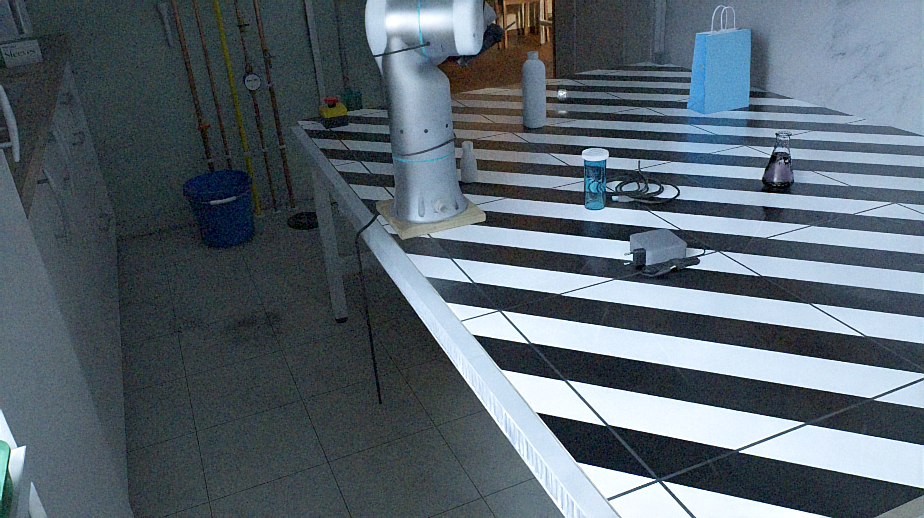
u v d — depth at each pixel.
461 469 1.878
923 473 0.811
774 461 0.844
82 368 1.564
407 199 1.473
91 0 2.944
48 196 1.692
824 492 0.797
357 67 3.481
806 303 1.141
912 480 0.803
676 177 1.646
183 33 3.046
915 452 0.840
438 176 1.451
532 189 1.639
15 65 2.328
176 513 1.805
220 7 3.145
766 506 0.785
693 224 1.422
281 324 2.579
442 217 1.471
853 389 0.948
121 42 3.044
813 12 2.000
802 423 0.898
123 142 3.194
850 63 1.929
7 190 1.127
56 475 0.994
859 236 1.331
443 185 1.464
